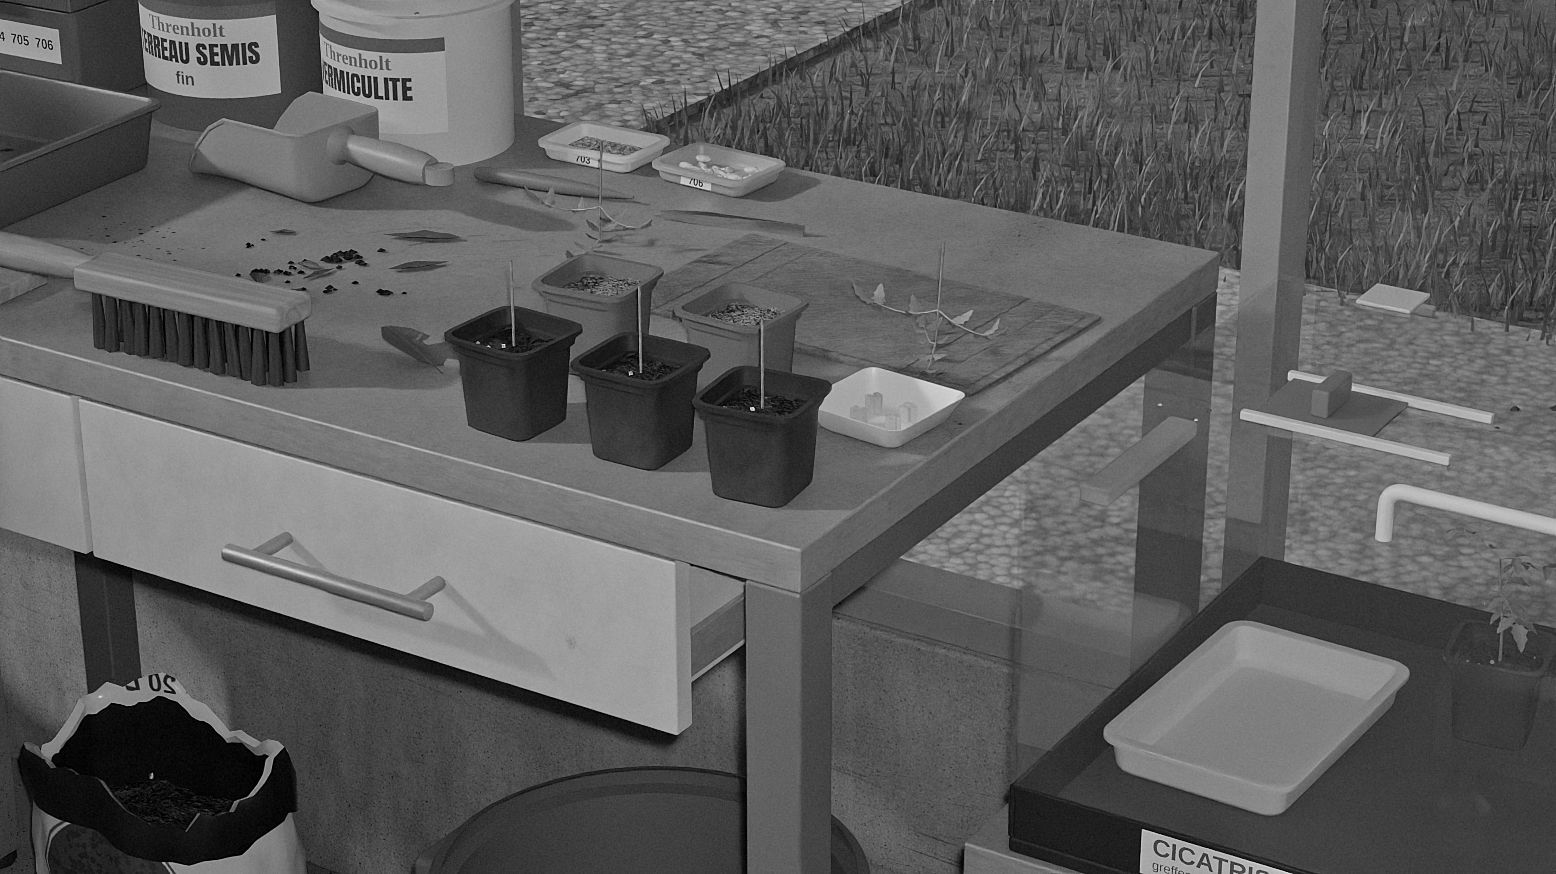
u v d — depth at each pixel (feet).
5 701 11.059
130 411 7.001
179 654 10.475
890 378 6.743
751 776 6.356
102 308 7.016
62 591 10.685
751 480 6.245
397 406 6.740
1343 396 6.569
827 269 7.485
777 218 7.841
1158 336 7.419
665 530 6.251
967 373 6.886
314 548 6.825
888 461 6.470
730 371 6.359
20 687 10.987
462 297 7.338
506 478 6.432
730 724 9.267
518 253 7.611
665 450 6.427
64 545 7.267
